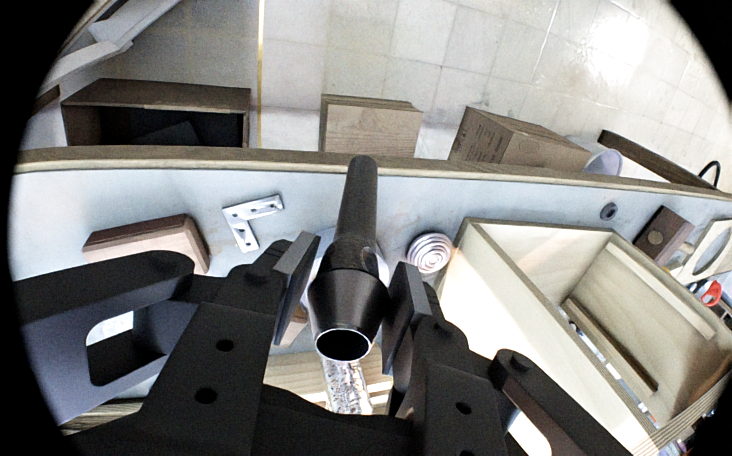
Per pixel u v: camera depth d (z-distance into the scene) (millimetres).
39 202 263
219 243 354
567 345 286
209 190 315
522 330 338
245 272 72
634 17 1159
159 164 289
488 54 1112
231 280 67
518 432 332
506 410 70
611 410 241
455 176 399
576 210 504
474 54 1099
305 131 1096
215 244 353
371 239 131
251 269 71
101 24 628
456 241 454
